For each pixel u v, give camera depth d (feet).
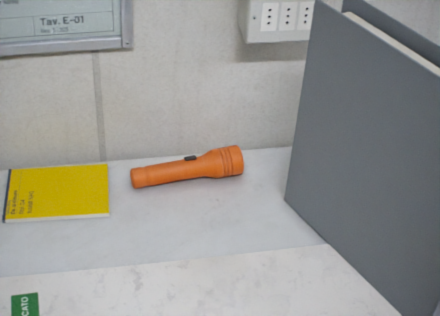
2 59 2.824
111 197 3.050
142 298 2.598
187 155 3.309
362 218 2.599
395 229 2.444
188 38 2.932
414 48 2.267
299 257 2.803
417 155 2.216
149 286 2.647
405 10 3.036
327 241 2.869
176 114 3.195
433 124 2.104
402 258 2.462
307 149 2.772
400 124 2.239
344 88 2.434
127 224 2.921
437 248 2.275
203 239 2.873
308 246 2.855
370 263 2.648
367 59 2.274
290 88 3.217
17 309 2.516
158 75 3.031
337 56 2.407
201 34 2.931
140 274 2.693
